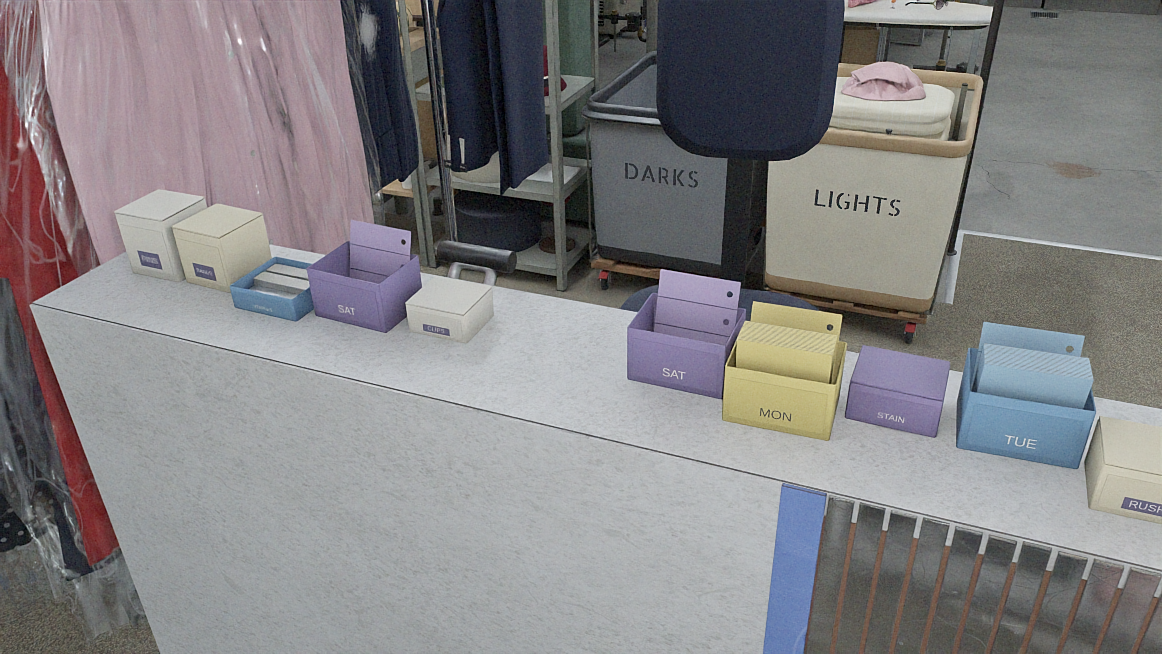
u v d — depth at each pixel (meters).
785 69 1.844
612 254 3.580
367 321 0.708
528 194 3.533
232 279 0.762
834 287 3.261
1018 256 3.842
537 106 1.809
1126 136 4.999
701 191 3.287
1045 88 5.745
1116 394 3.004
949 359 3.202
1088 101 5.512
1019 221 4.128
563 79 3.540
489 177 3.601
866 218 3.087
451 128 1.707
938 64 5.290
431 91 1.874
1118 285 3.613
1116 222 4.094
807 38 1.804
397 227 4.241
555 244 3.590
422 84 3.925
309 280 0.715
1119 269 3.724
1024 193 4.388
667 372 0.628
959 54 6.443
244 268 0.771
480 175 3.601
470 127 1.715
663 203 3.372
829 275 3.245
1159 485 0.500
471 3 1.636
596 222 3.544
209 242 0.747
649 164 3.315
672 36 1.868
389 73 2.091
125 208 0.778
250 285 0.757
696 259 3.447
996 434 0.558
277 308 0.725
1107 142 4.930
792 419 0.582
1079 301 3.516
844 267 3.205
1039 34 6.844
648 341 0.622
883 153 2.953
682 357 0.617
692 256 3.446
